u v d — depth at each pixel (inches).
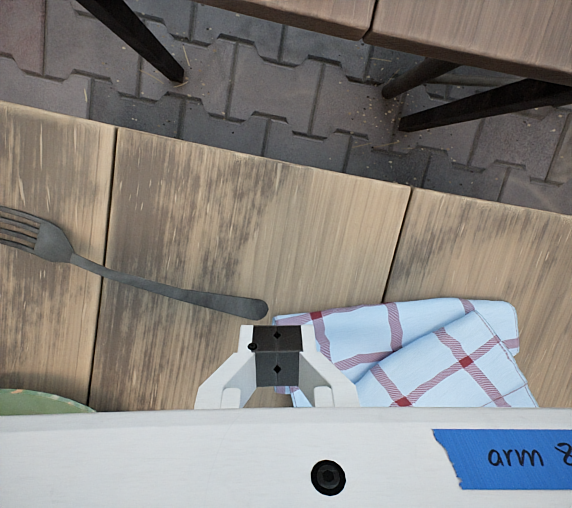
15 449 4.06
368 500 3.63
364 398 10.12
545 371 11.03
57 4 34.64
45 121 9.01
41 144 9.11
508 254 10.24
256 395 10.77
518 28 9.45
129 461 3.93
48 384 10.39
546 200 40.54
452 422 4.31
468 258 10.21
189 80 36.38
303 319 9.85
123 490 3.70
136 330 10.19
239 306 9.86
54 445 4.09
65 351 10.21
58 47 35.33
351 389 5.05
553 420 4.37
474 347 9.78
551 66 9.69
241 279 10.03
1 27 34.83
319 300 10.26
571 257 10.34
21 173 9.22
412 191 9.84
